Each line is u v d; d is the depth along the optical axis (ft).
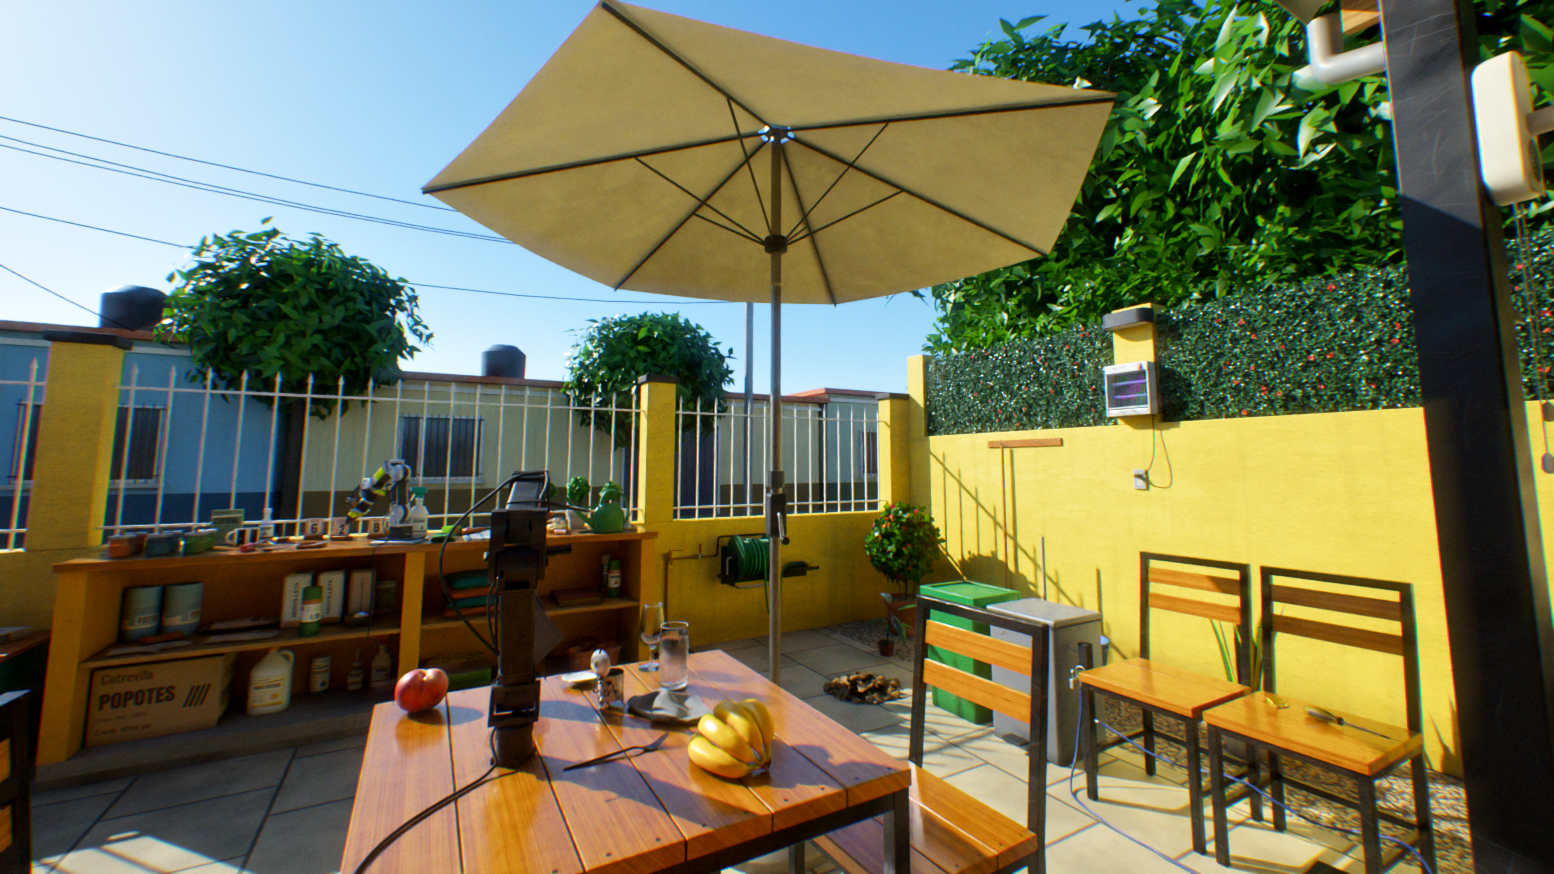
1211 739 6.468
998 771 8.277
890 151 7.279
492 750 3.465
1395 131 4.036
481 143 5.658
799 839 3.091
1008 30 19.542
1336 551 9.302
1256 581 10.168
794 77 5.213
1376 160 11.809
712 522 14.500
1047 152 6.082
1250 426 10.363
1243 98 12.956
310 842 6.719
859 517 16.599
